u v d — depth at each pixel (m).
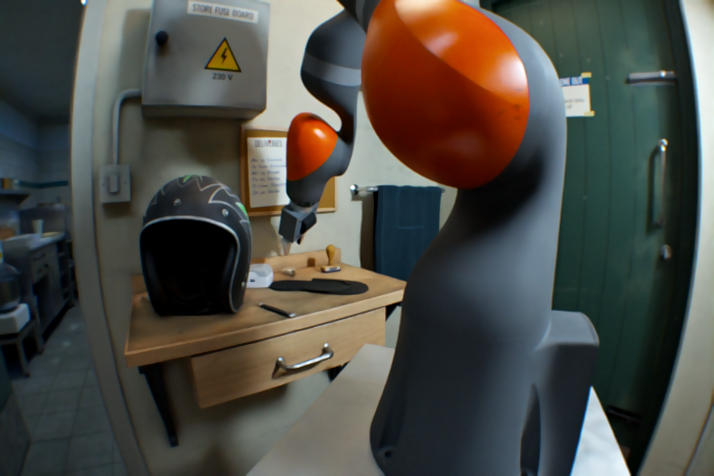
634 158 0.864
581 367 0.263
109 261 0.693
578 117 1.022
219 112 0.780
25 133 2.615
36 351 1.922
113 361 0.697
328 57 0.560
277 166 0.963
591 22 0.892
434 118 0.228
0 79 1.668
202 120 0.815
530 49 0.232
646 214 0.850
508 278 0.267
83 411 1.422
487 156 0.249
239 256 0.608
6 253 1.689
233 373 0.554
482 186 0.297
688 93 0.633
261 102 0.794
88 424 1.330
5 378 0.929
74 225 0.612
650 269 0.849
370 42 0.269
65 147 3.459
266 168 0.941
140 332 0.509
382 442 0.335
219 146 0.857
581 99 0.997
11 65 1.574
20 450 0.871
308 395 1.134
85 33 0.548
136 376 0.752
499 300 0.263
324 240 1.114
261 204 0.945
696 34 0.504
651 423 0.791
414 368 0.304
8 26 1.114
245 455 0.988
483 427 0.260
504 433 0.258
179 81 0.653
